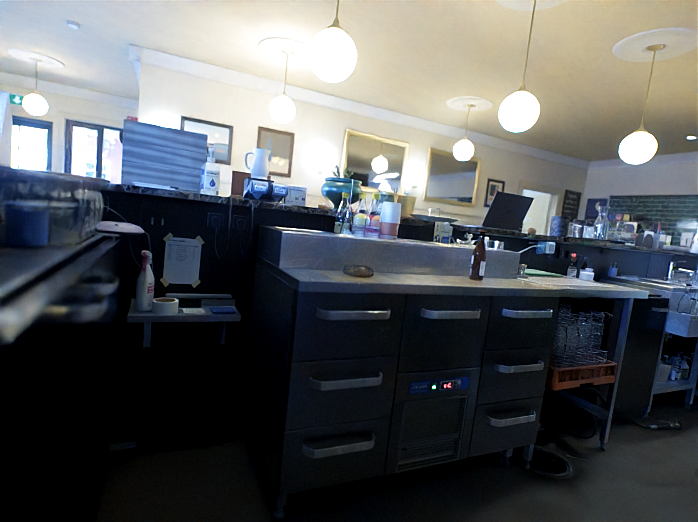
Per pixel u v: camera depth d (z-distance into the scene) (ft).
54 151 21.453
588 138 20.229
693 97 13.614
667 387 9.149
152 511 4.706
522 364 5.785
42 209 3.119
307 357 4.312
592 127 18.292
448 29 10.835
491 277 6.411
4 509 1.432
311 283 4.183
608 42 10.598
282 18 11.236
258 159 6.532
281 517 4.800
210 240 5.940
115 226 4.887
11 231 3.030
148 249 5.606
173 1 10.951
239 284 6.213
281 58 14.068
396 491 5.533
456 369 5.259
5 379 1.374
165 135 5.562
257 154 6.540
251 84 16.492
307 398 4.381
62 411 2.252
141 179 5.500
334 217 6.734
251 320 6.128
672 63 11.369
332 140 18.451
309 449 4.357
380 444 4.894
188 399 6.127
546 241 8.684
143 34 13.384
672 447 7.675
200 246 5.890
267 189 5.940
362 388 4.668
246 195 6.222
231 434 6.482
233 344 6.304
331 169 18.627
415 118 19.766
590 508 5.623
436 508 5.282
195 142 5.754
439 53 12.367
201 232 5.871
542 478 6.205
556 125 18.595
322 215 6.638
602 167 25.196
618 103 14.936
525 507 5.494
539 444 7.233
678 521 5.551
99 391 3.728
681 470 6.884
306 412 4.399
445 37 11.302
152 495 4.960
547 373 6.476
